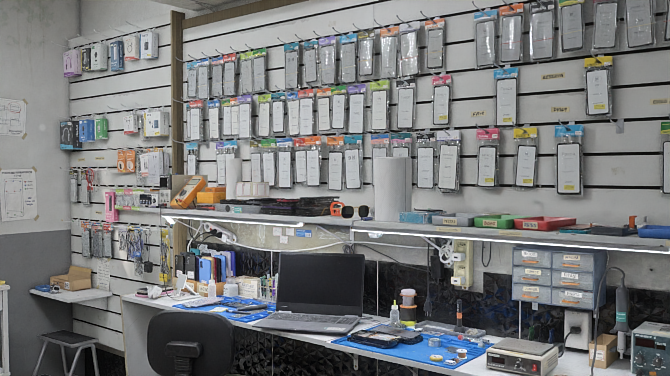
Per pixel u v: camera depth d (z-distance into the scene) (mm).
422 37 2366
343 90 2585
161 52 3286
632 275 1939
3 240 3607
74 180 3838
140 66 3408
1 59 3579
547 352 1816
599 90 1942
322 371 2739
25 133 3692
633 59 1902
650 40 1846
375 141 2503
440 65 2304
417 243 2426
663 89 1852
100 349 3883
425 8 2354
